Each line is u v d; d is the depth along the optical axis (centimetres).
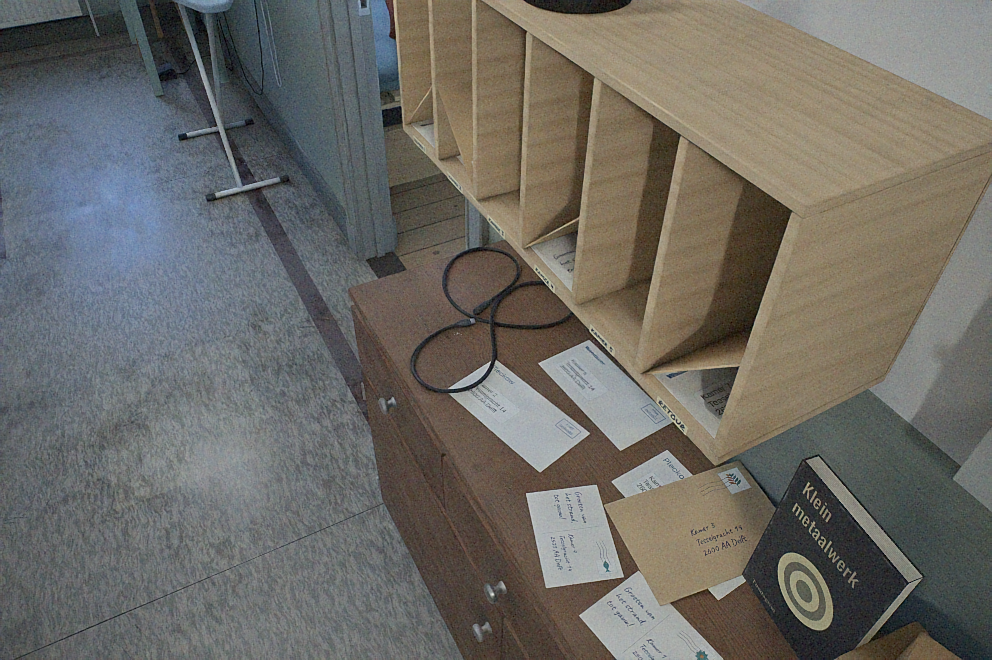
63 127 357.5
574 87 83.9
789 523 85.0
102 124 360.1
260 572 187.0
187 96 383.5
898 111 62.8
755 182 55.5
